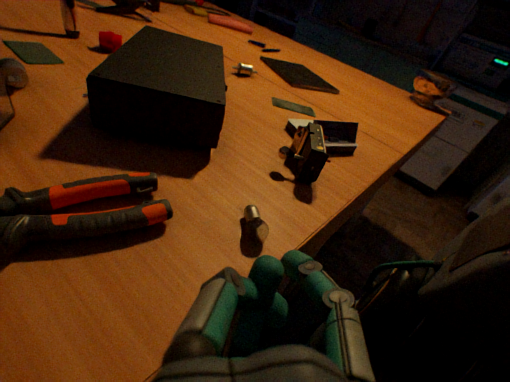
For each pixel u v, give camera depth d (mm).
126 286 197
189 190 296
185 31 881
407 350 229
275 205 317
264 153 405
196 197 291
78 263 201
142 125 317
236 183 329
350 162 463
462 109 1830
